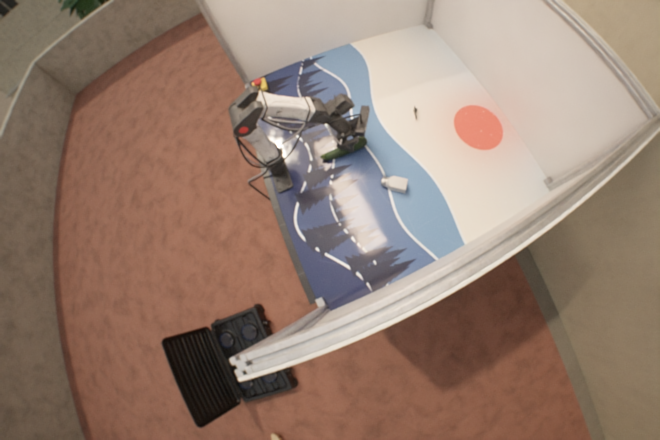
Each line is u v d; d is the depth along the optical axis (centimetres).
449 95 116.1
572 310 132.8
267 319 142.3
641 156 67.3
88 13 194.6
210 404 98.8
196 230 162.0
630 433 82.8
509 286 155.8
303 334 28.6
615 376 98.2
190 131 190.3
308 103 74.9
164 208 166.1
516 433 117.6
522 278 157.6
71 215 156.6
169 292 144.6
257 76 116.9
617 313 94.8
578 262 118.8
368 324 29.4
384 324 29.4
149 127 192.1
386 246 92.3
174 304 142.0
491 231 84.3
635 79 48.1
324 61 121.9
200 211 167.0
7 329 70.8
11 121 112.4
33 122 140.9
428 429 121.8
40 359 86.2
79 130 192.3
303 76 118.2
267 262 157.5
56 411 76.2
